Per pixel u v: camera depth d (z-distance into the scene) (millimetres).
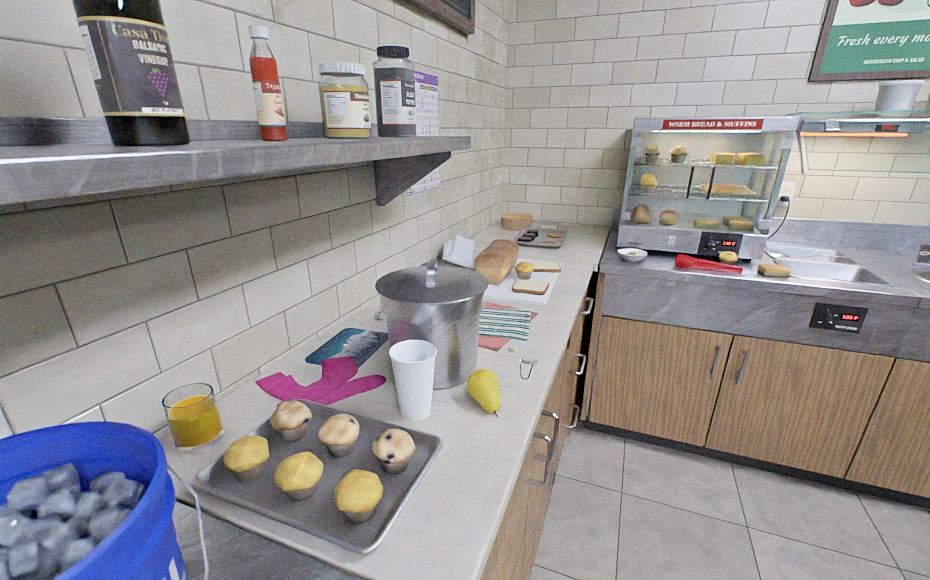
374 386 936
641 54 2088
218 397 893
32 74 556
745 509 1738
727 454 1972
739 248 1765
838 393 1653
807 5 1816
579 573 1488
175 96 543
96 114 626
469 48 1836
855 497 1795
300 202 1034
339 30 1076
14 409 586
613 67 2150
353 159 744
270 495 660
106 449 452
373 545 554
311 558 565
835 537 1619
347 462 725
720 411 1845
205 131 771
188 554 570
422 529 605
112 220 665
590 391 2063
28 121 548
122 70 496
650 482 1870
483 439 780
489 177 2322
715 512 1724
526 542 1151
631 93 2160
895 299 1470
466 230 2109
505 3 2172
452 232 1945
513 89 2357
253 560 562
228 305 884
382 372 994
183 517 624
